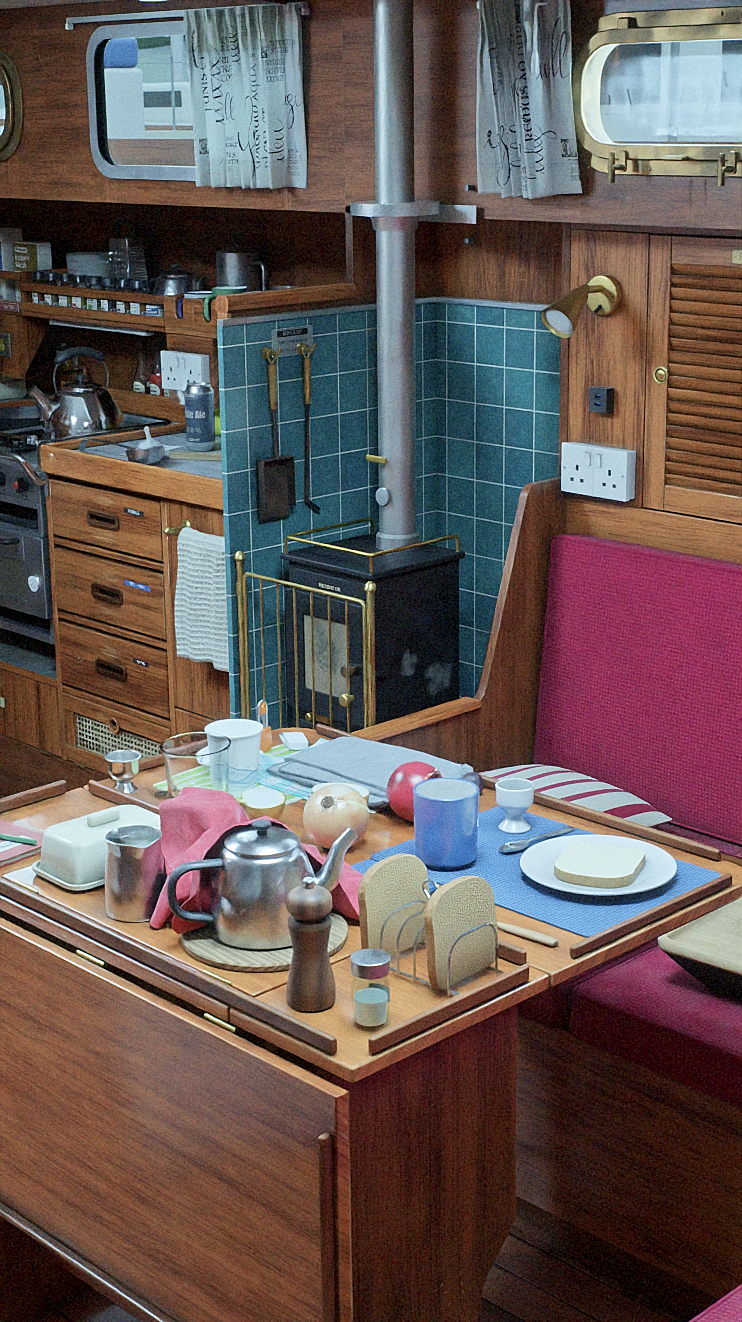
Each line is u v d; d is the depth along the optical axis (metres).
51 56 4.094
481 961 2.078
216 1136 2.044
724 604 3.176
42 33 4.100
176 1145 2.104
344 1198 1.920
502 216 3.282
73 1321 2.723
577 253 3.334
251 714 3.583
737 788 3.191
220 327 3.360
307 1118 1.921
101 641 4.350
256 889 2.115
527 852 2.378
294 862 2.134
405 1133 2.031
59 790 2.645
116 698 4.353
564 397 3.421
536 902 2.270
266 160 3.627
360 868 2.355
